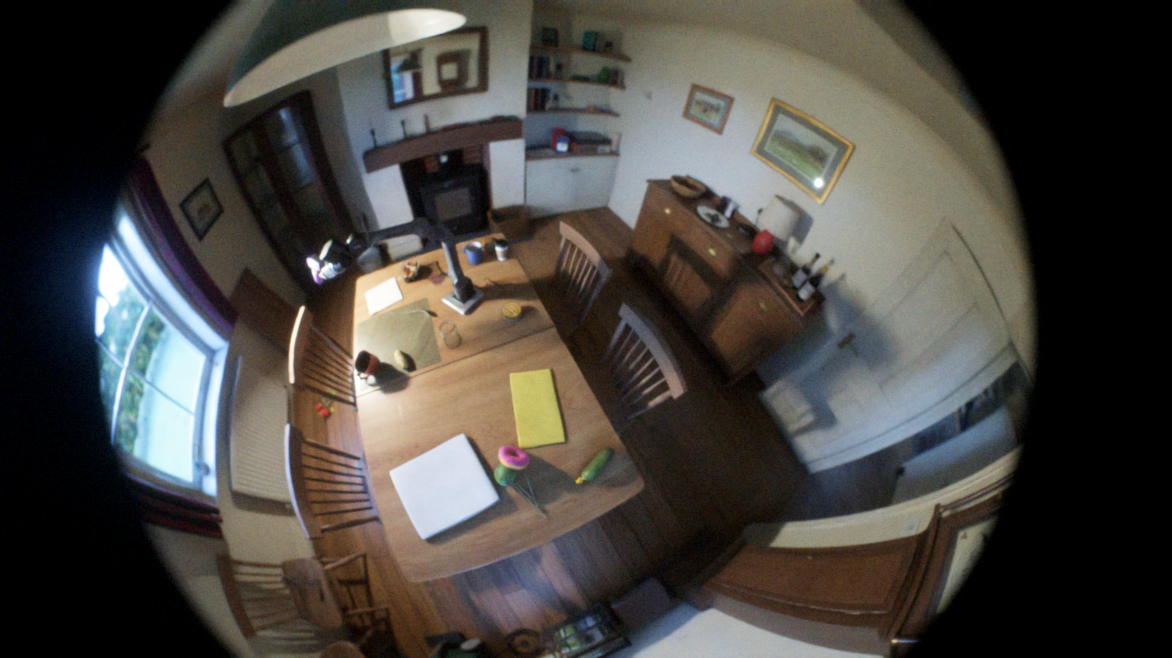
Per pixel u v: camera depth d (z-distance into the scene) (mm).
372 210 2137
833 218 1028
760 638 330
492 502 705
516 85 1570
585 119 2444
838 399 1150
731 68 1074
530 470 806
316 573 513
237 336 869
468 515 674
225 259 756
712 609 686
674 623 721
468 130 1632
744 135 1338
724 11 557
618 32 1581
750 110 1178
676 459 1554
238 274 917
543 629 814
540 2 1032
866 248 876
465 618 837
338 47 184
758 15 426
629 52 1709
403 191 1872
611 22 1445
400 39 253
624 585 1063
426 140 1528
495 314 1151
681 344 2094
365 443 755
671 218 1856
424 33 255
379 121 1280
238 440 614
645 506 1369
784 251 1470
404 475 708
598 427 916
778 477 1459
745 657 277
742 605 486
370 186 1653
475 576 1024
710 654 390
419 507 659
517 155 2148
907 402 640
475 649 656
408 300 1146
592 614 893
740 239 1552
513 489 762
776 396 1668
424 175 2079
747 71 992
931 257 400
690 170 1941
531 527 694
